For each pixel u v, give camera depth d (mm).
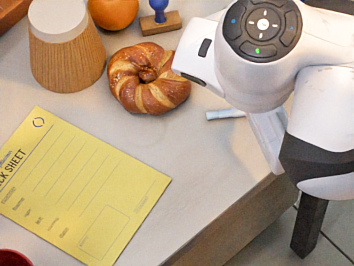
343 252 1806
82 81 1117
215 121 1101
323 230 1831
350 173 738
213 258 1653
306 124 771
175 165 1070
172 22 1163
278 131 917
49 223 1032
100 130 1099
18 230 1030
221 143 1085
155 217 1035
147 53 1116
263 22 748
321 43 753
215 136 1090
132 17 1149
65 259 1010
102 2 1129
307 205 1589
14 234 1028
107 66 1132
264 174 1061
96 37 1104
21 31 1183
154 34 1174
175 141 1088
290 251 1808
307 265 1791
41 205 1044
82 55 1084
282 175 1601
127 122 1104
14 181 1062
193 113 1108
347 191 768
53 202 1046
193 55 897
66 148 1084
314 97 773
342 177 748
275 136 932
